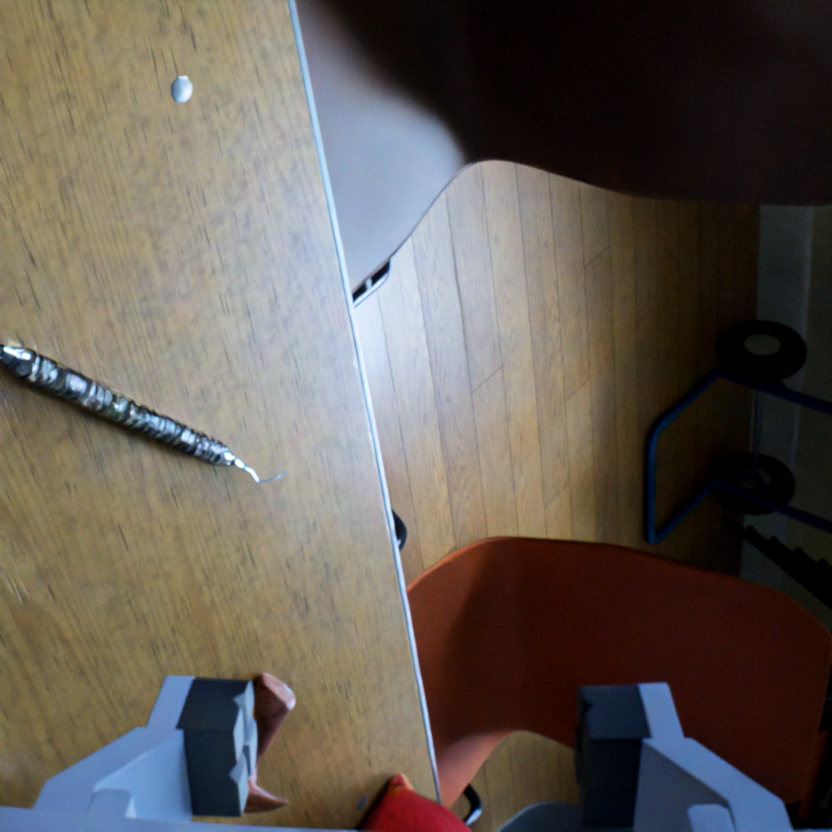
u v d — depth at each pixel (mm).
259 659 464
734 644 1048
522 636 1215
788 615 987
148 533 401
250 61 375
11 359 332
